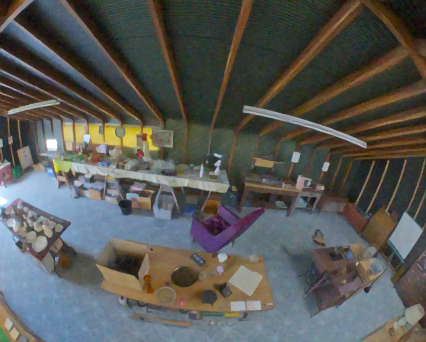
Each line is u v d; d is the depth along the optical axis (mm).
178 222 3364
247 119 2733
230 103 2454
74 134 3976
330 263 1633
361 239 2930
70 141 4128
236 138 3930
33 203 2736
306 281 1989
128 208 3213
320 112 1981
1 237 1361
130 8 720
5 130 2668
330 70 1047
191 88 2118
